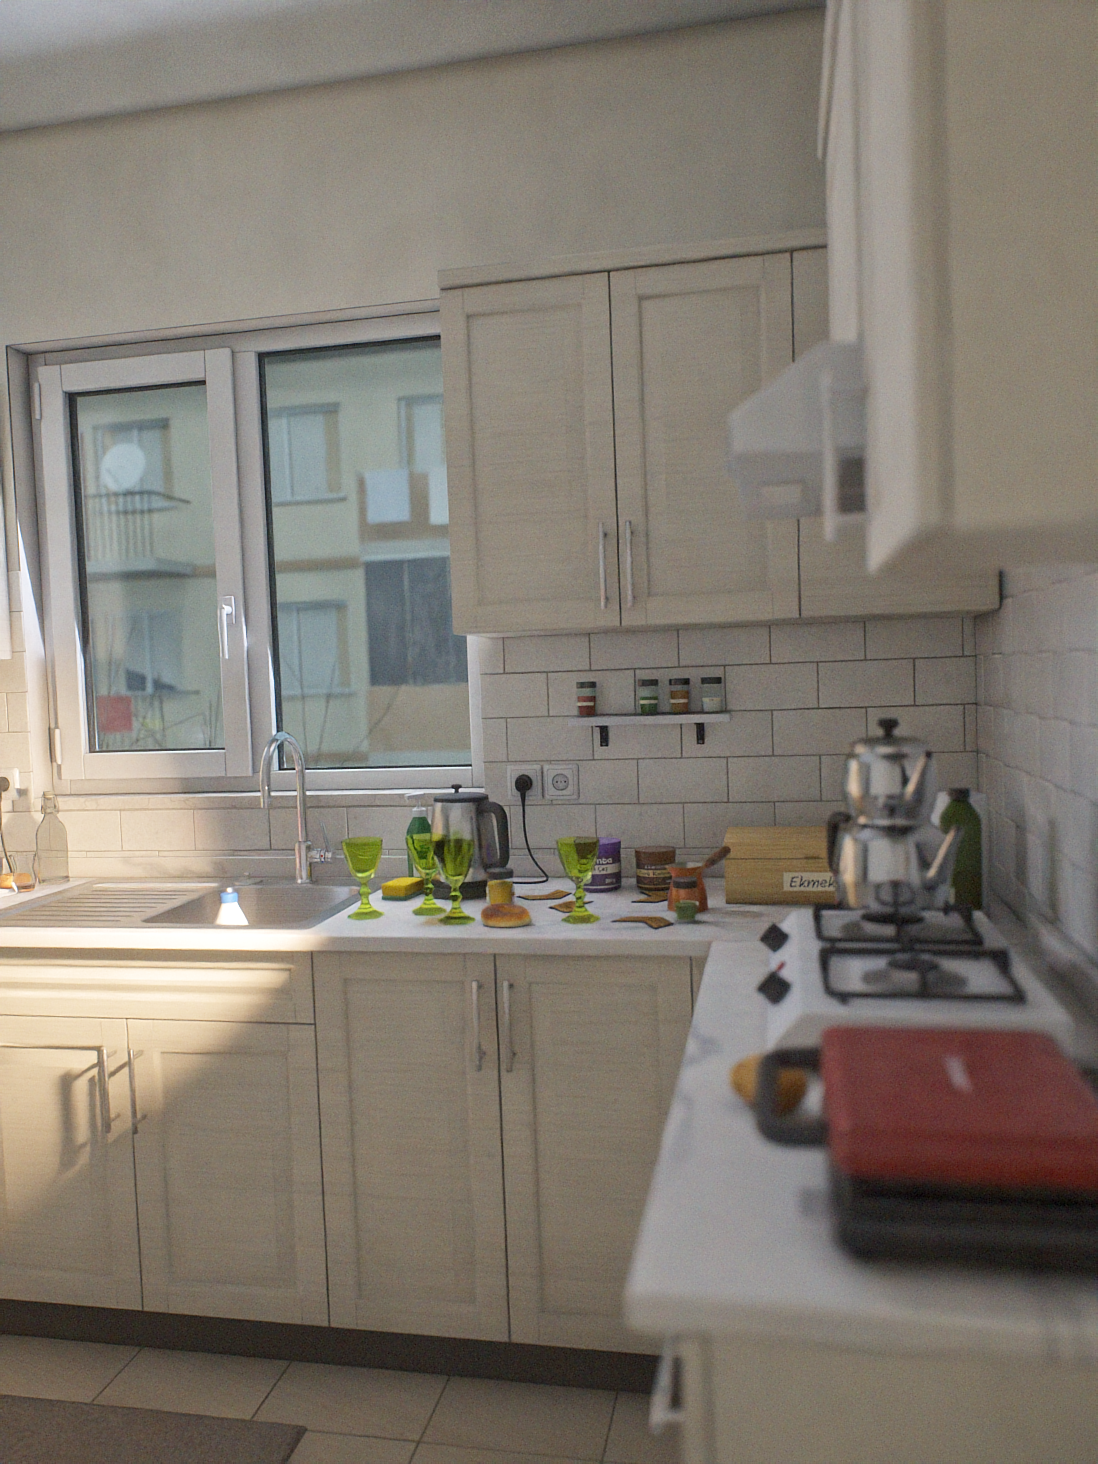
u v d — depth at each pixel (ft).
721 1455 2.847
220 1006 7.329
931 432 2.521
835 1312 2.758
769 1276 2.912
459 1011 7.025
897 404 2.910
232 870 9.249
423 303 8.830
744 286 7.247
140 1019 7.467
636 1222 6.851
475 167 8.598
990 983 4.582
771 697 8.374
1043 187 2.442
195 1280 7.507
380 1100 7.144
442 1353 7.398
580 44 8.387
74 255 9.311
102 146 9.207
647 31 8.253
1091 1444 2.664
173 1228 7.516
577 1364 7.215
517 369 7.565
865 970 4.844
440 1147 7.080
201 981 7.350
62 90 8.760
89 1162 7.596
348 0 7.740
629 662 8.573
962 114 2.467
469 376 7.644
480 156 8.585
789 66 8.099
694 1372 2.853
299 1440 6.814
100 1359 7.726
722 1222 3.204
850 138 4.191
